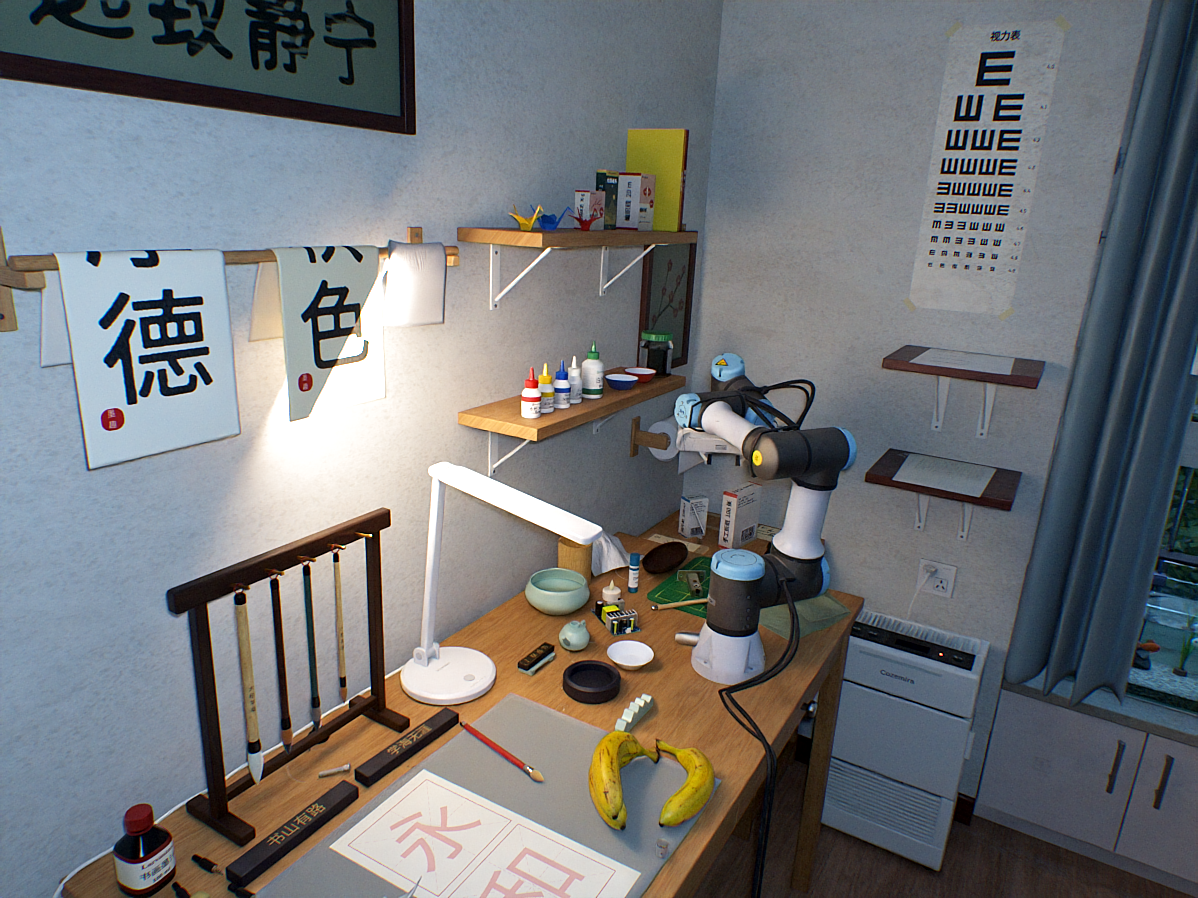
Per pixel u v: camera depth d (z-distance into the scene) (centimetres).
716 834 105.4
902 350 185.9
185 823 101.6
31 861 91.5
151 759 102.3
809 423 212.0
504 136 138.0
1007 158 175.7
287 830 98.9
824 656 147.5
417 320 115.2
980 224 181.2
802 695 135.5
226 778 109.3
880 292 195.6
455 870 96.1
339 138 109.0
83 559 90.1
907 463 190.2
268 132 99.7
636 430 200.6
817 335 205.7
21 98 76.8
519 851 99.4
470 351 141.1
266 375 106.1
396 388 127.2
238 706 112.4
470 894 92.9
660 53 177.7
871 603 214.5
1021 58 170.3
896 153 186.8
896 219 190.0
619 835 102.8
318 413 102.6
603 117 163.1
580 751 118.3
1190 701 188.1
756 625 138.0
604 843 101.4
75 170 82.0
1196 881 188.7
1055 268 175.9
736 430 135.5
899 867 198.7
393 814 104.4
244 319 101.8
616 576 175.4
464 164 130.9
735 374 153.0
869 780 199.1
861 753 198.0
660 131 165.6
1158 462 171.6
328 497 119.4
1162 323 164.6
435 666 134.8
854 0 184.1
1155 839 191.2
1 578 83.3
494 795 108.7
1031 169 173.9
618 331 185.2
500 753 116.2
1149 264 154.2
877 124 187.5
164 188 90.1
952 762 186.7
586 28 152.4
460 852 98.8
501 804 107.1
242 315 101.4
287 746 105.1
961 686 181.6
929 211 185.9
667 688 135.3
